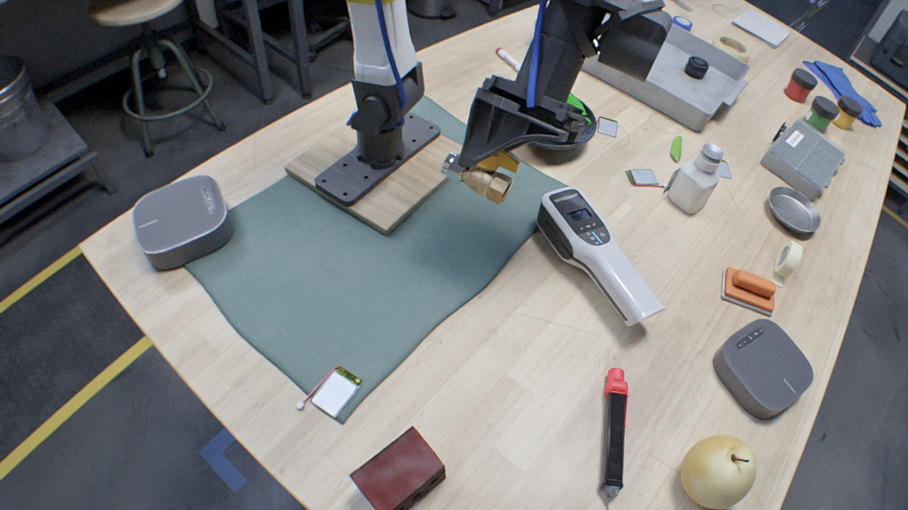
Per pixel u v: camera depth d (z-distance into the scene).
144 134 1.424
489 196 0.529
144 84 1.645
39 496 0.867
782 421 0.651
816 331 0.759
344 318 0.544
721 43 1.179
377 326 0.552
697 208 0.804
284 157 0.638
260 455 0.438
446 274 0.617
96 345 1.108
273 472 0.435
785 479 0.605
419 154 0.694
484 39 0.932
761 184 0.923
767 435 0.632
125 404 1.071
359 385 0.509
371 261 0.594
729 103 0.953
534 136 0.476
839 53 3.937
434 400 0.531
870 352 2.023
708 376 0.655
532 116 0.480
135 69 1.278
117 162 1.424
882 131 1.258
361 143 0.616
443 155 0.706
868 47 2.481
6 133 1.008
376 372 0.523
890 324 2.162
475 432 0.526
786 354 0.673
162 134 1.550
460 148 0.724
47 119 1.200
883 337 2.099
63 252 1.195
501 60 0.905
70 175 1.175
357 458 0.472
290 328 0.515
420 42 2.282
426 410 0.522
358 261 0.588
